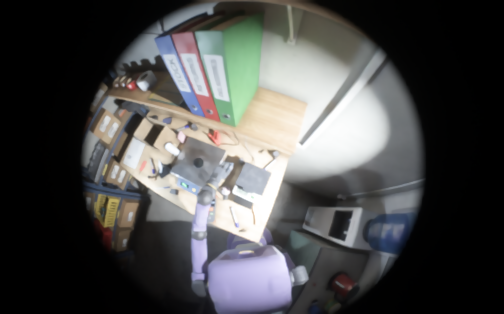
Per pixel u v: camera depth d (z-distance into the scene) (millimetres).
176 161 848
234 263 537
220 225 792
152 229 1493
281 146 397
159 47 171
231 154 934
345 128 479
